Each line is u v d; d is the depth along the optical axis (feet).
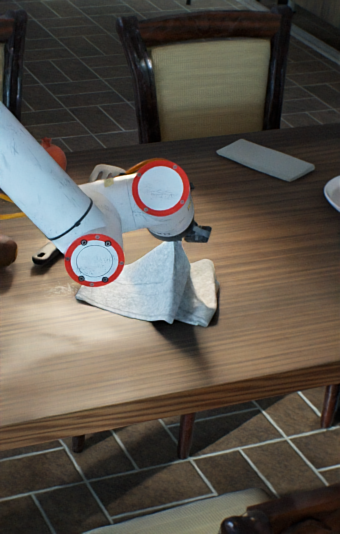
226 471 9.421
